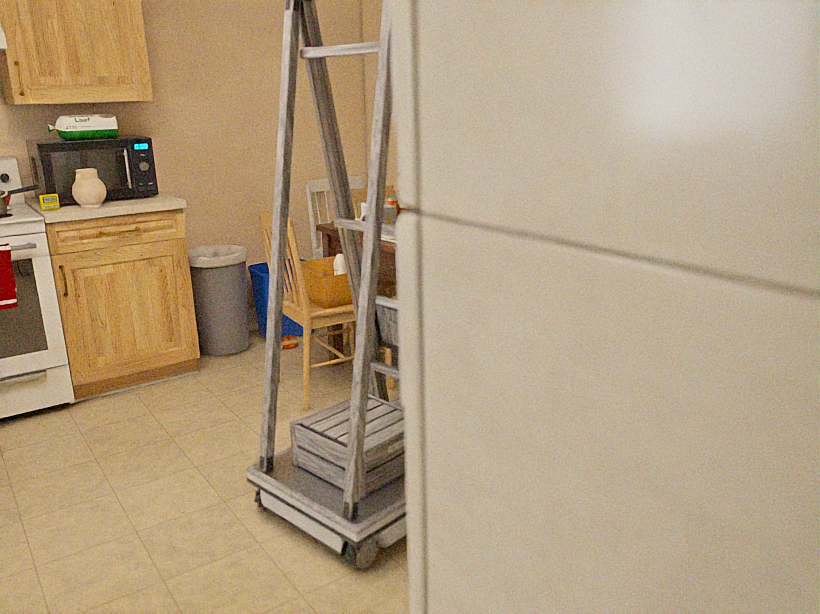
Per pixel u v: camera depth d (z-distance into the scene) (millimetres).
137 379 3520
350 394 3381
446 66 966
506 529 1049
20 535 2344
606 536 880
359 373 2006
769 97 616
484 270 980
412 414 1210
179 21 3763
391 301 2528
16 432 3077
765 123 623
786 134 610
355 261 2473
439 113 997
